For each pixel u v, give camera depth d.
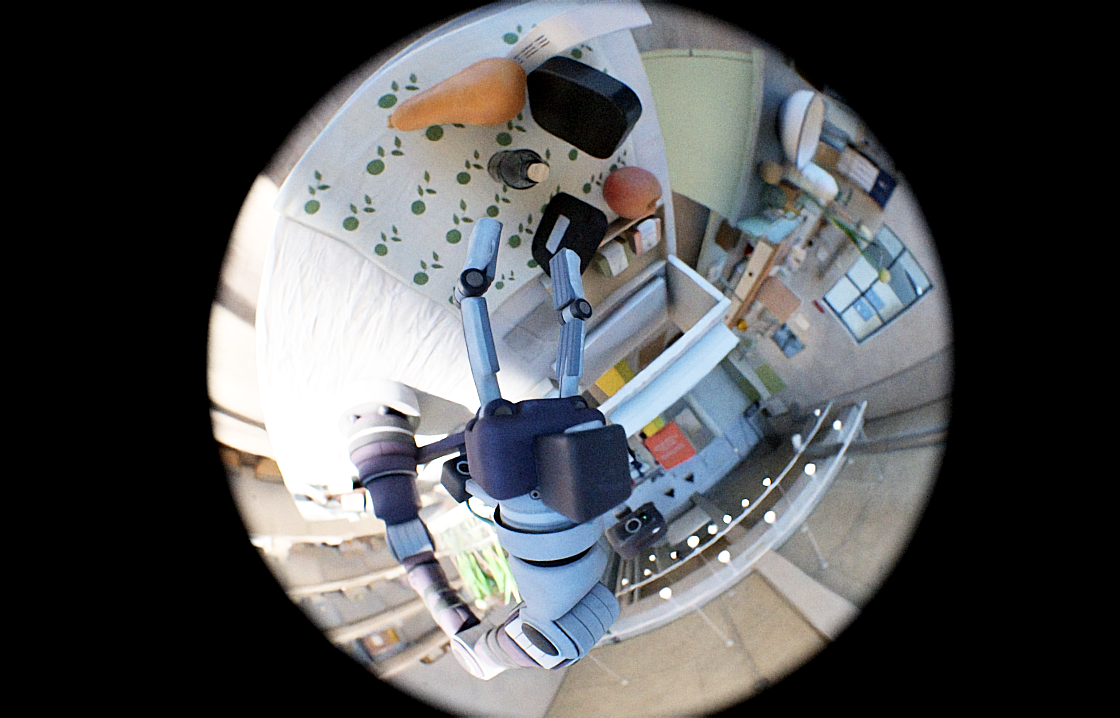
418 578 0.122
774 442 3.946
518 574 0.058
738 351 4.559
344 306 0.149
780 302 1.210
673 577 2.477
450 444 0.315
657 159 0.229
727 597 1.306
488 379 0.071
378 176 0.088
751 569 1.459
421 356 0.288
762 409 4.729
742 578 1.442
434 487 0.786
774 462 3.477
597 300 0.444
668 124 0.302
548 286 0.311
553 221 0.222
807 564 0.829
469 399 0.457
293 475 0.164
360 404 0.209
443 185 0.140
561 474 0.050
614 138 0.115
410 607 0.672
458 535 0.711
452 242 0.197
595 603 0.060
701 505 3.999
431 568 0.144
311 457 0.203
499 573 0.612
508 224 0.221
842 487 1.211
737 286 1.384
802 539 1.217
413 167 0.105
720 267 1.825
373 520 1.204
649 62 0.147
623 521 0.273
